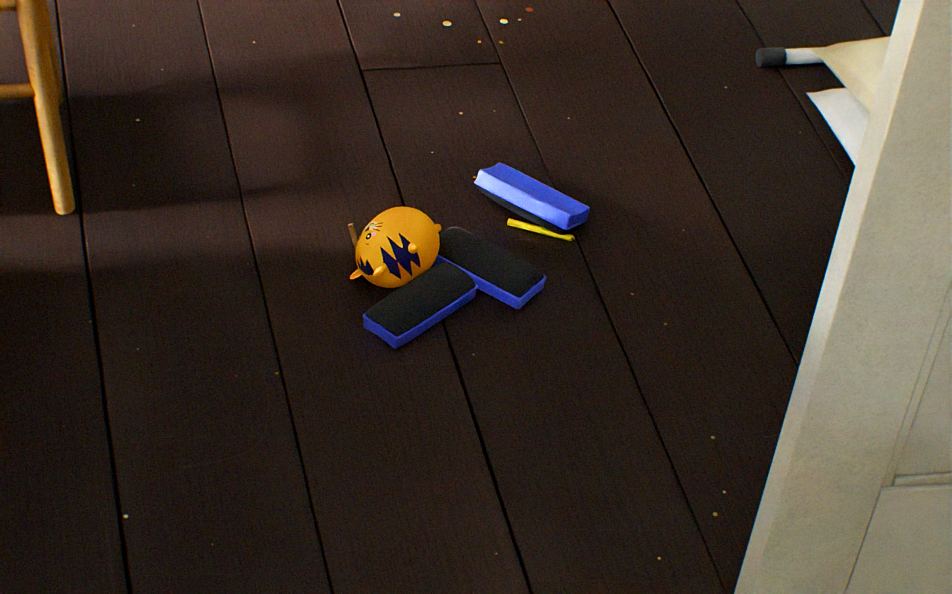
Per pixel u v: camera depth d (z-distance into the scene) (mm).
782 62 2905
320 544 2100
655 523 2164
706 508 2190
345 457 2193
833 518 1913
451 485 2177
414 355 2337
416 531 2117
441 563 2085
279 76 2762
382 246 2374
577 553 2117
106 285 2377
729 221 2607
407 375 2309
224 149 2616
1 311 2321
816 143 2771
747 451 2268
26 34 2316
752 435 2290
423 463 2199
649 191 2641
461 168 2637
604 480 2208
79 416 2198
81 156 2572
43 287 2362
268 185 2564
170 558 2050
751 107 2825
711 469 2239
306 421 2231
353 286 2424
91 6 2856
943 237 1683
